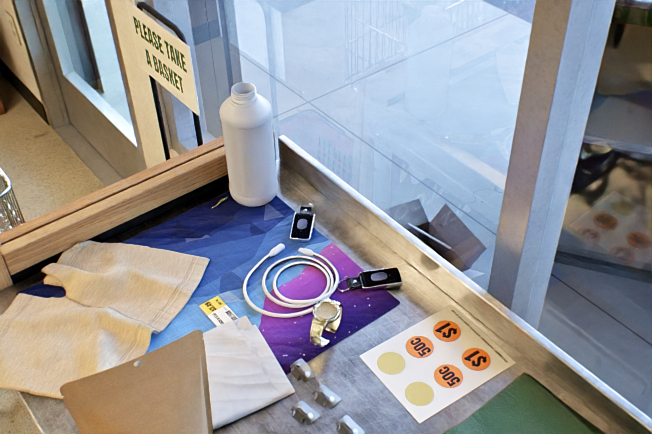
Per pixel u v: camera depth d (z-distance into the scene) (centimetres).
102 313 117.3
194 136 211.6
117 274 121.9
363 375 110.5
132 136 260.4
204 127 212.8
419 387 108.6
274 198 139.7
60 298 121.8
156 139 215.5
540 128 100.2
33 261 125.3
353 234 132.5
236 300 121.5
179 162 137.1
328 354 113.4
